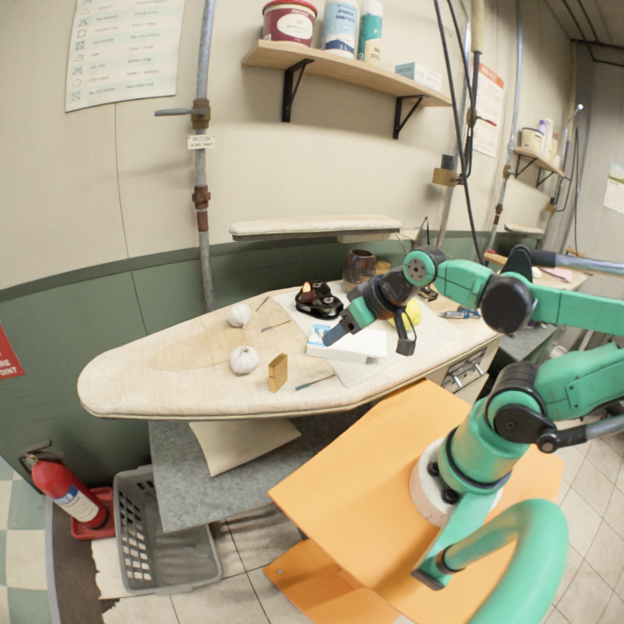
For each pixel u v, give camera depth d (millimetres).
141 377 429
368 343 525
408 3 550
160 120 509
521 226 1314
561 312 202
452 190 932
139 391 402
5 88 235
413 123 819
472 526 229
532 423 204
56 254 519
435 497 304
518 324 214
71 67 317
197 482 558
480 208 1210
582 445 1207
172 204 630
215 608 619
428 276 277
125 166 523
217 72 506
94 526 730
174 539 829
